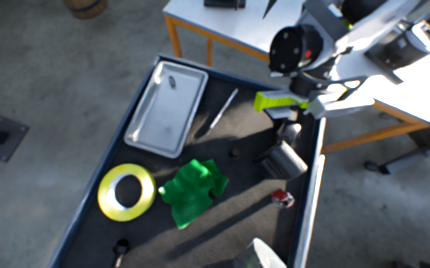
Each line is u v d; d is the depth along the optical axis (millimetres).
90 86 1444
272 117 317
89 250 344
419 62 460
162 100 429
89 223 358
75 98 1412
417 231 1102
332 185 1196
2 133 1260
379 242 1088
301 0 550
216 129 417
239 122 422
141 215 363
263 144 405
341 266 1053
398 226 1113
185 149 403
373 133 590
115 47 1561
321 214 1142
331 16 187
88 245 346
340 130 1313
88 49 1558
